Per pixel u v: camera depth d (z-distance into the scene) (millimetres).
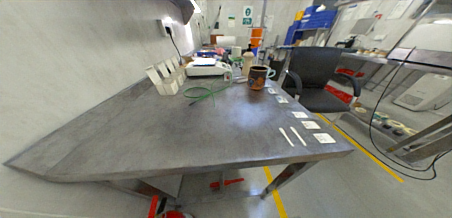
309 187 775
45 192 185
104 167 189
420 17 754
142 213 414
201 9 2482
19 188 157
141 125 282
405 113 1538
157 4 616
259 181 810
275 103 380
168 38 741
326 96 981
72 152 211
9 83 156
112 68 335
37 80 186
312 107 884
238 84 528
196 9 1092
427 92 1441
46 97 196
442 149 752
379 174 840
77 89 245
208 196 597
